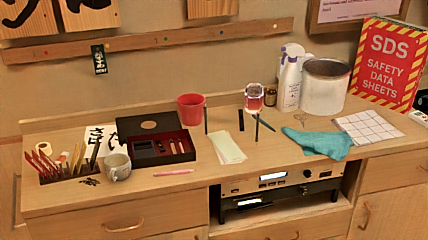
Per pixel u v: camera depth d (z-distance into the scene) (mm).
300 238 1861
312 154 1618
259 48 1789
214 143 1676
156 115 1801
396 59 1727
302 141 1669
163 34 1640
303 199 1854
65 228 1508
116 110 1778
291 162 1589
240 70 1831
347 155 1620
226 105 1891
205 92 1855
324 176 1718
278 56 1833
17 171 1851
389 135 1695
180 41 1673
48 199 1460
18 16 1463
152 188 1494
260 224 1758
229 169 1564
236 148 1650
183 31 1652
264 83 1898
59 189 1497
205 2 1586
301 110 1850
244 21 1697
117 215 1529
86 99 1743
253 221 1762
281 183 1678
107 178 1537
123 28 1606
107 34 1605
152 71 1738
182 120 1767
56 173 1505
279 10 1709
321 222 1828
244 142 1685
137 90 1773
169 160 1574
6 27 1475
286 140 1690
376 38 1743
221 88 1862
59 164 1541
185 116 1735
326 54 1884
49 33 1521
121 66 1694
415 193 1861
